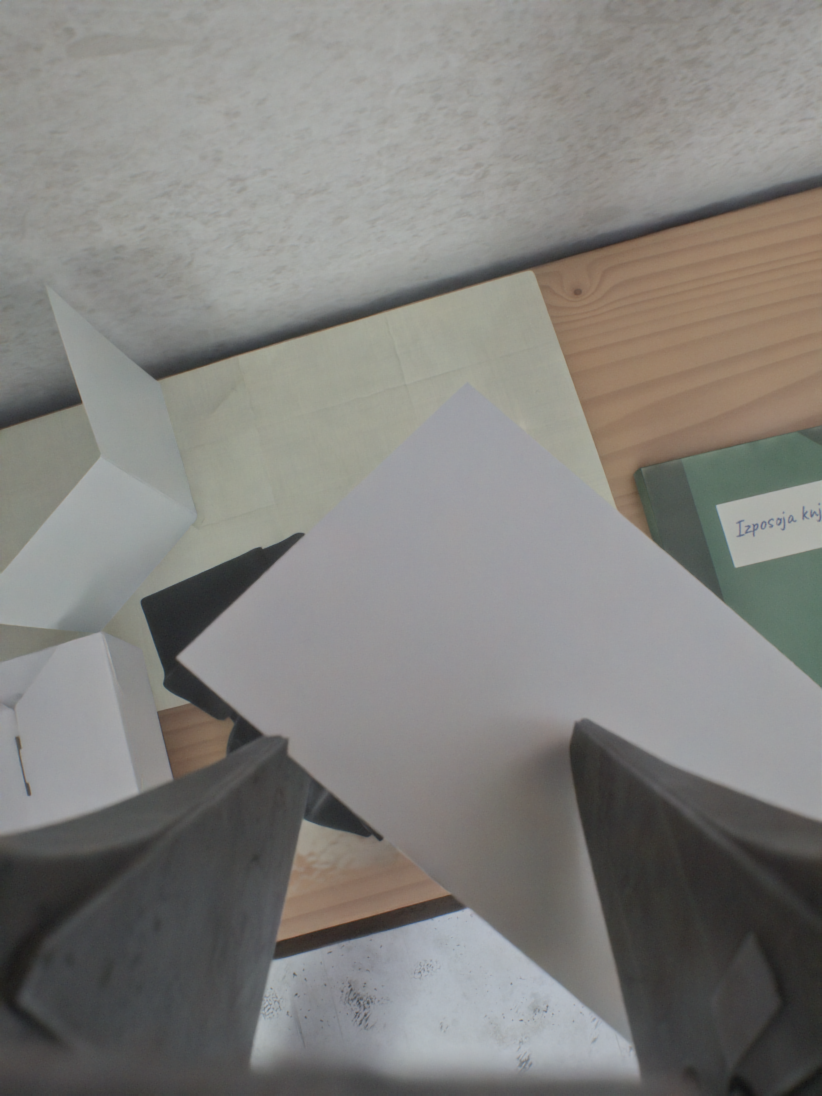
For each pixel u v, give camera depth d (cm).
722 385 47.9
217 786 9.0
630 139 41.4
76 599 42.0
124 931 6.3
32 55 26.5
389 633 13.8
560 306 49.5
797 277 48.7
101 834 6.8
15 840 6.3
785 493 44.8
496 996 47.5
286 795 12.0
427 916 48.8
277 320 50.2
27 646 48.1
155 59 28.2
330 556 14.1
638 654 16.0
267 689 12.4
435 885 44.1
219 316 47.6
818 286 48.5
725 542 44.6
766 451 45.3
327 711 12.6
